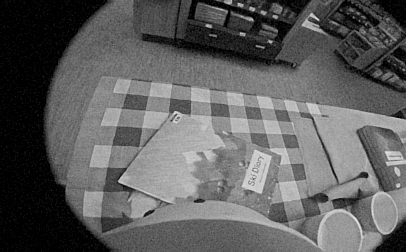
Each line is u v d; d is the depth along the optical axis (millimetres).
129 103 275
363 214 274
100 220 174
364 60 2616
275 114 388
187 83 1314
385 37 2389
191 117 304
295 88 1824
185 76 1347
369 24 3580
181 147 254
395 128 603
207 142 274
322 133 401
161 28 1326
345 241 238
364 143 455
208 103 336
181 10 1194
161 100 301
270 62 1830
